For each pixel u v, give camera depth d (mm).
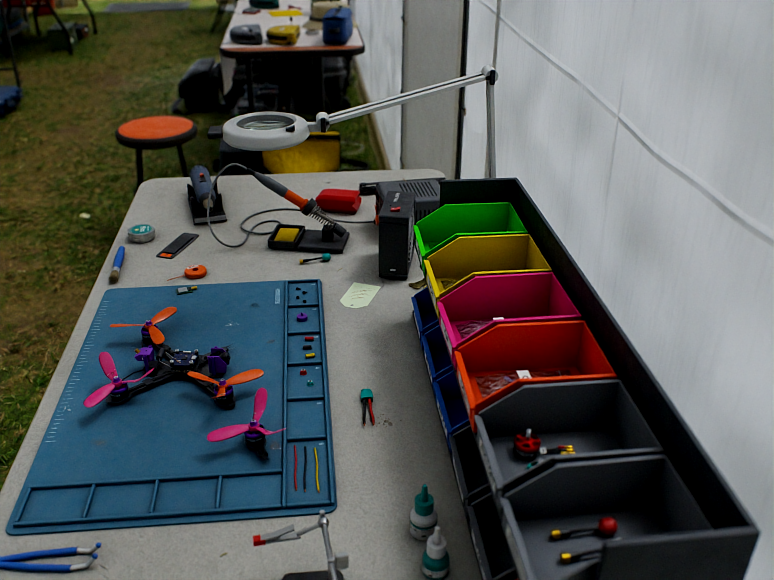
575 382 824
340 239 1587
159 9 8248
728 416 762
